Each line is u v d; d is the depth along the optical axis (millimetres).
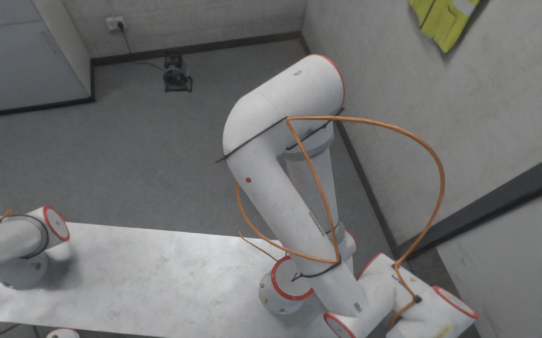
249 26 2549
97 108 2395
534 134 988
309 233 468
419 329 499
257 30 2598
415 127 1517
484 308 1376
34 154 2212
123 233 961
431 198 1502
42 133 2291
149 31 2415
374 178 1974
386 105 1708
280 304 778
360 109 1980
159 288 891
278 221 467
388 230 1912
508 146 1079
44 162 2184
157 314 861
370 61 1776
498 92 1077
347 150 2241
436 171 1436
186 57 2638
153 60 2620
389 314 1766
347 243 737
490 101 1112
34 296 880
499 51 1047
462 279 1471
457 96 1245
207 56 2645
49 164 2177
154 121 2344
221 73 2561
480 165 1202
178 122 2342
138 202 2056
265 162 443
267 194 453
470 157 1240
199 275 908
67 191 2088
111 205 2046
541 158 982
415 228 1666
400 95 1579
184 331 843
